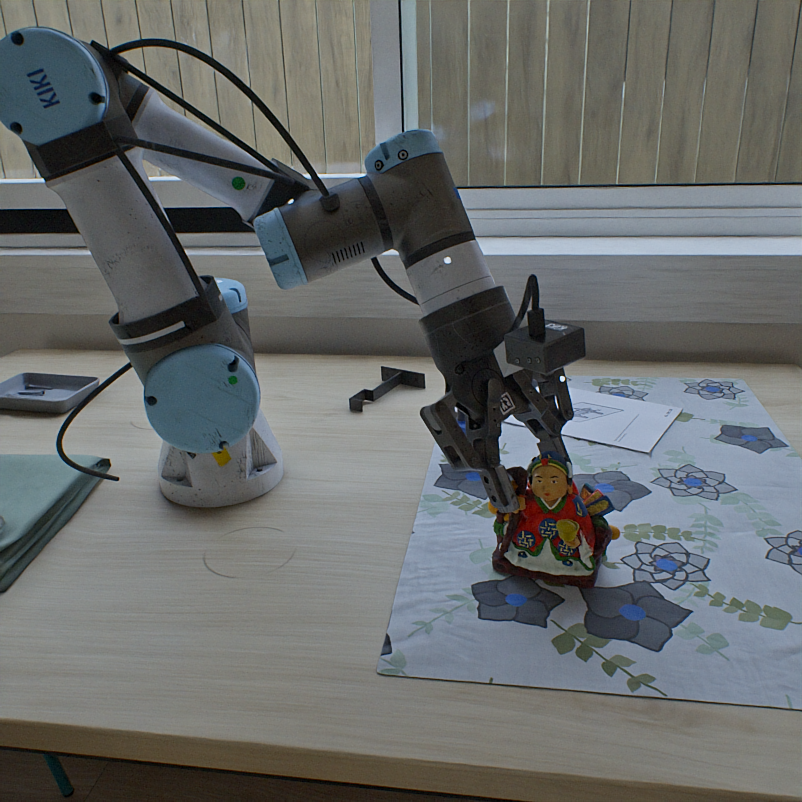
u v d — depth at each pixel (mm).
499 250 1133
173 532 720
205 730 496
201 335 598
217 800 1328
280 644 570
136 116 624
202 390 600
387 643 566
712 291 1112
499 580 633
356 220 591
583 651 552
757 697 506
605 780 452
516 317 571
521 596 612
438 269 597
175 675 543
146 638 581
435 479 798
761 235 1171
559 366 545
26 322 1319
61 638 584
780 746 470
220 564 669
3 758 1427
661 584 622
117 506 769
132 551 692
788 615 582
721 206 1169
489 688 522
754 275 1095
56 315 1305
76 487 776
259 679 537
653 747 472
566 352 546
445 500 758
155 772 1387
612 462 822
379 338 1233
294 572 654
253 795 1336
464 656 551
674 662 539
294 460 851
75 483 769
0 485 783
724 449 842
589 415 931
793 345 1140
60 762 1325
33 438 928
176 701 520
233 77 523
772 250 1076
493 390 605
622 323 1166
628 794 451
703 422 909
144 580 650
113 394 1055
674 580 626
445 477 802
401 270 1169
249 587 637
